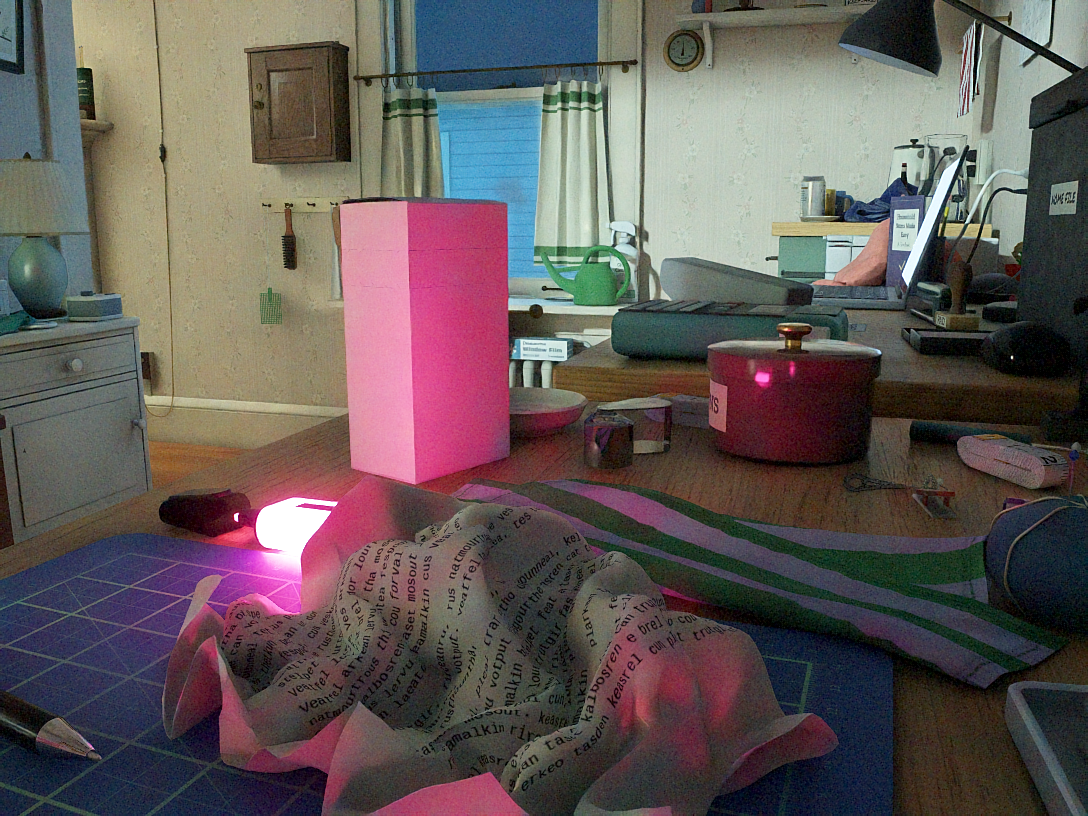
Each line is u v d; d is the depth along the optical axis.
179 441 3.669
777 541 0.352
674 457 0.503
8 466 1.981
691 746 0.195
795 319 0.710
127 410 2.329
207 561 0.336
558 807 0.177
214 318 3.529
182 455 3.476
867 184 2.751
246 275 3.449
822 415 0.474
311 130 3.138
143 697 0.237
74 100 2.582
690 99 2.854
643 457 0.503
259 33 3.240
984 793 0.201
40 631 0.275
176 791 0.197
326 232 3.315
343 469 0.478
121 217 3.567
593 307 2.833
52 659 0.257
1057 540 0.277
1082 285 0.725
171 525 0.387
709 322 0.732
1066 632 0.281
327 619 0.257
